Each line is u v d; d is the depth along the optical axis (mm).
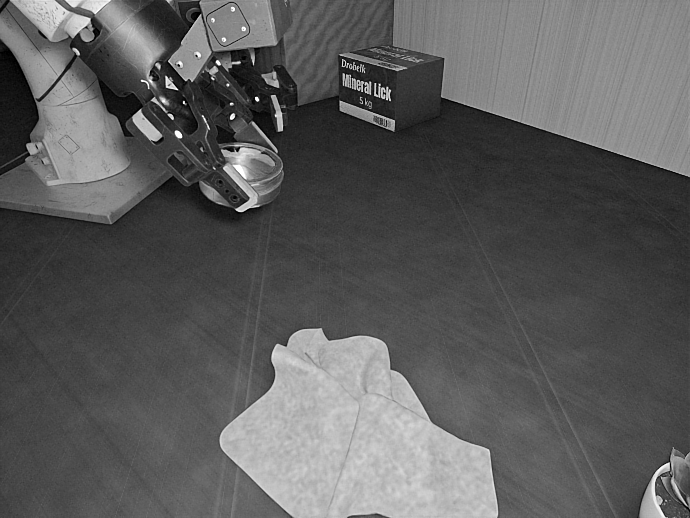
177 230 796
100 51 327
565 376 538
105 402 517
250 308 638
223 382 538
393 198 874
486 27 1151
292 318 621
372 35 1342
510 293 655
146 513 421
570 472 446
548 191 889
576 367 549
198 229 798
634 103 959
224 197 376
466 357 563
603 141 1035
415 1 1285
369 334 596
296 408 502
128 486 441
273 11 314
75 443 477
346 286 672
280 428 487
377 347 544
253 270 705
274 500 429
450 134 1118
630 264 705
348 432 467
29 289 676
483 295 653
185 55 350
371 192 894
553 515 415
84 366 559
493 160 1000
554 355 564
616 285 666
